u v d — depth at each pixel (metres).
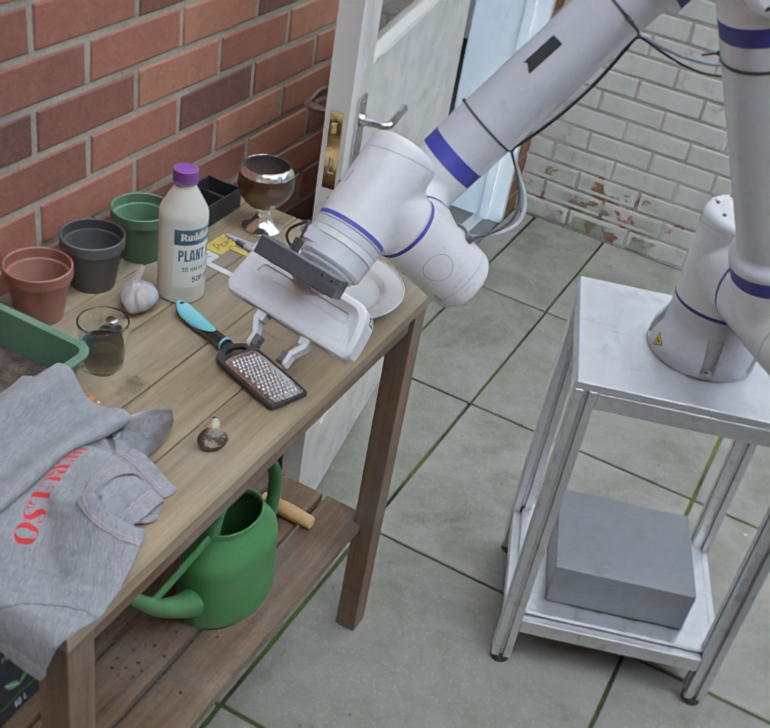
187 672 1.786
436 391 3.024
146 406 1.441
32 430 1.296
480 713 2.174
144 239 1.685
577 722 2.192
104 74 1.612
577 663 2.316
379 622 2.323
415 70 2.284
